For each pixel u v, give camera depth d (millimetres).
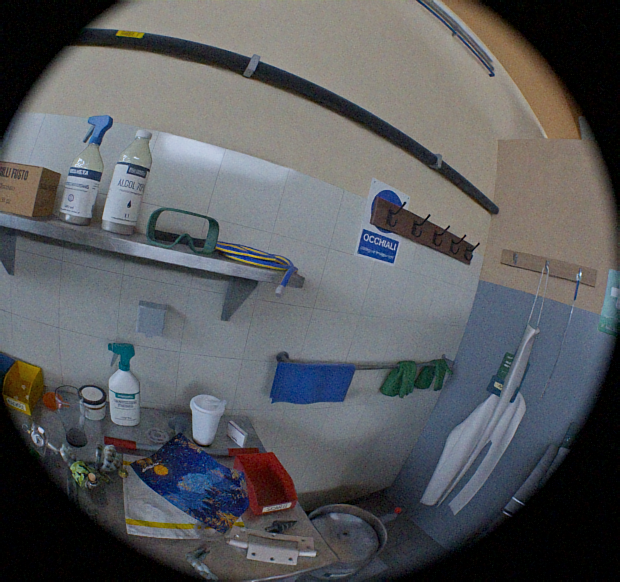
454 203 1200
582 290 822
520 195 1200
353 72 868
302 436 1069
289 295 924
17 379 510
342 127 893
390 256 1070
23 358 560
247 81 733
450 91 1096
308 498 1195
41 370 597
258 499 542
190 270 780
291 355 969
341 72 850
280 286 577
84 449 467
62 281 614
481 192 1223
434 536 1037
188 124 695
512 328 1158
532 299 1082
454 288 1304
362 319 1071
